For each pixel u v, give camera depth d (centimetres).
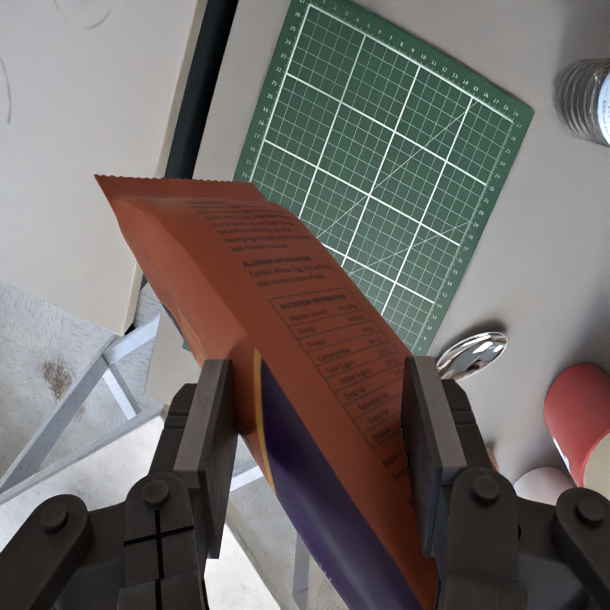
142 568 7.7
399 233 44.0
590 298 45.2
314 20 39.1
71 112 41.5
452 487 9.6
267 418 12.5
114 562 8.4
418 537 11.2
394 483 12.0
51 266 45.9
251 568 76.6
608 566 7.3
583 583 7.6
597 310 45.5
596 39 38.3
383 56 39.7
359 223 44.0
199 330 14.0
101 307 46.9
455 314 46.4
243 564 76.5
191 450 10.1
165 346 48.9
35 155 42.8
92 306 47.0
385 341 16.1
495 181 42.2
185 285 14.4
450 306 46.2
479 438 10.7
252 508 167.8
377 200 43.3
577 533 7.9
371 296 45.9
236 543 75.2
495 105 40.3
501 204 43.1
